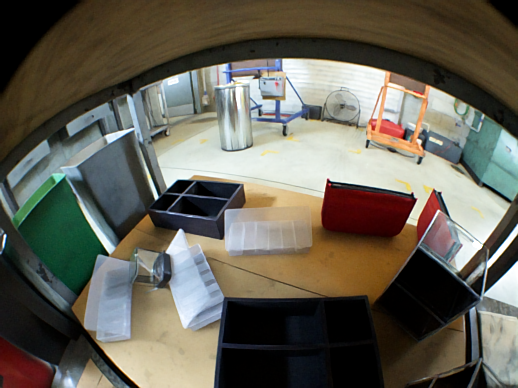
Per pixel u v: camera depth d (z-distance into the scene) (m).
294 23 0.152
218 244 0.597
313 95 2.374
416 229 0.663
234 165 1.431
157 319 0.430
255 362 0.380
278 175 1.320
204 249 0.583
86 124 0.977
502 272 0.404
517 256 0.337
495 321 0.456
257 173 1.339
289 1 0.080
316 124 2.294
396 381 0.341
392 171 1.475
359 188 0.521
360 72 1.881
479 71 0.090
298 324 0.440
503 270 0.397
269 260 0.561
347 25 0.134
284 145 1.710
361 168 1.454
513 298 0.656
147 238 0.612
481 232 1.034
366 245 0.604
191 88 2.698
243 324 0.437
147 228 0.645
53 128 0.206
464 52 0.069
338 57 0.256
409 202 0.511
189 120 2.758
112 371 0.382
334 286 0.509
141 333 0.399
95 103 0.305
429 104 1.828
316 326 0.420
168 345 0.390
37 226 0.287
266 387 0.346
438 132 2.059
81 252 0.502
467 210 1.203
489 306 0.521
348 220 0.591
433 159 1.885
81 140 1.269
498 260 0.420
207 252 0.576
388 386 0.336
